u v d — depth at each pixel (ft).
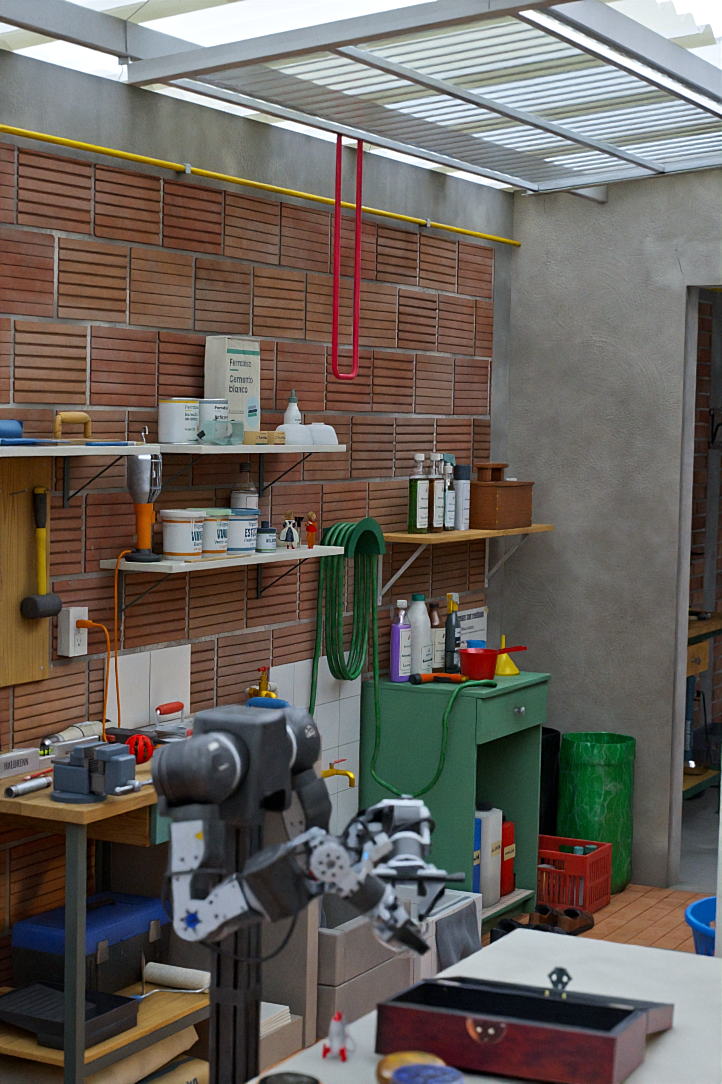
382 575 21.155
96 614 16.426
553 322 23.682
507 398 23.973
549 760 23.328
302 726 10.306
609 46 15.162
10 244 15.150
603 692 23.610
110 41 14.120
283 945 9.182
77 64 15.872
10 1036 14.249
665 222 22.966
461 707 20.305
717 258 22.696
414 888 20.407
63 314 15.802
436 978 10.021
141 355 16.829
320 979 17.397
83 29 13.821
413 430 21.662
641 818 23.457
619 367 23.317
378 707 20.383
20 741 15.577
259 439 17.375
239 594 18.493
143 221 16.773
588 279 23.449
